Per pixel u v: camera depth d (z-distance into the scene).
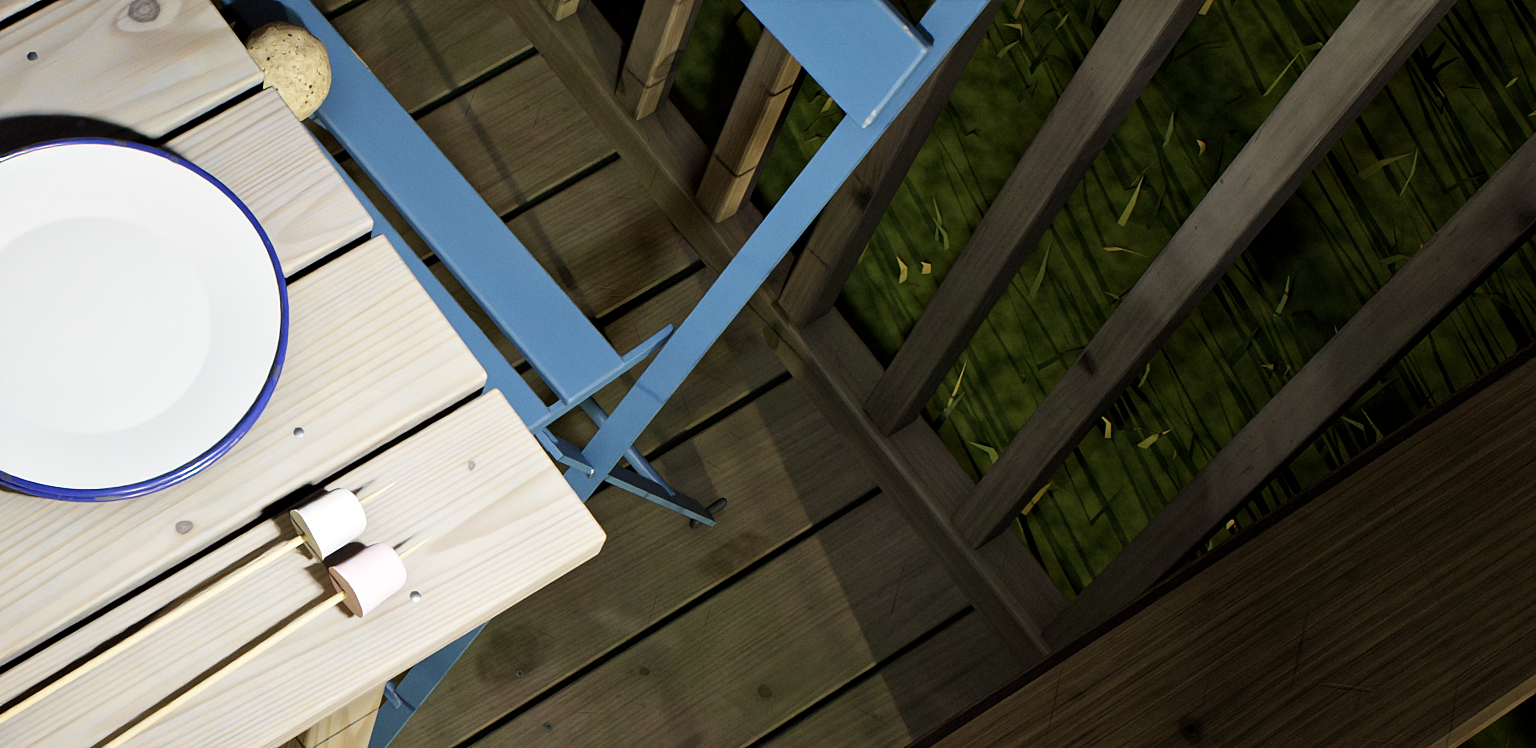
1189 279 1.452
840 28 1.294
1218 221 1.403
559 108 2.104
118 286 1.197
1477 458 0.787
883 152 1.663
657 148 1.939
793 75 1.737
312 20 1.544
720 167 1.866
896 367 1.794
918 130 1.636
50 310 1.192
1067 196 1.554
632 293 2.047
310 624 1.153
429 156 1.514
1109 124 1.466
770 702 1.930
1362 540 0.776
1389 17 1.213
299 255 1.218
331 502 1.144
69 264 1.201
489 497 1.178
